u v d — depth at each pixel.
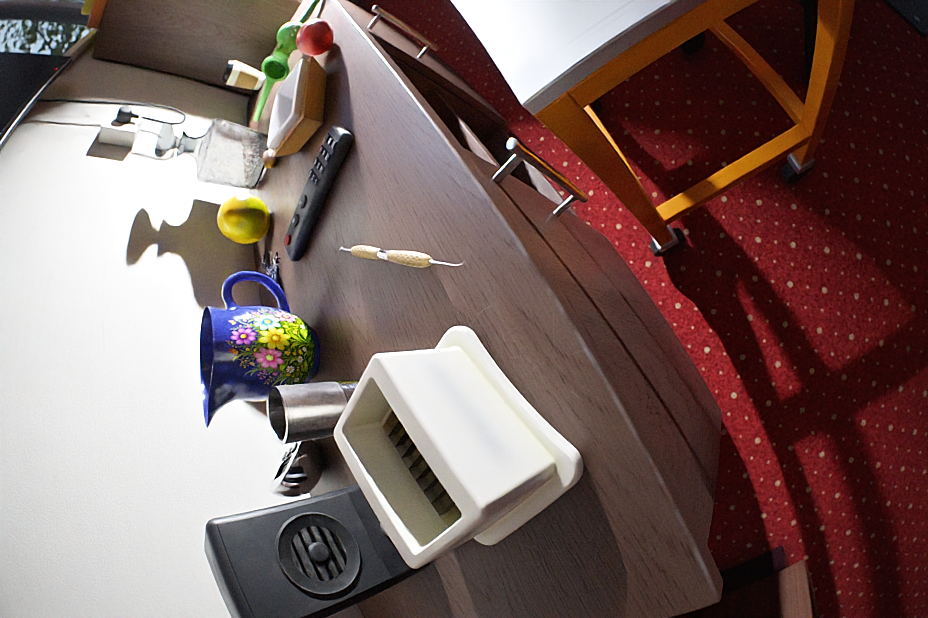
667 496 0.148
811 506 0.388
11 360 0.177
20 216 0.236
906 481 0.242
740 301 0.538
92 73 0.432
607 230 0.719
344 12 0.441
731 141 0.543
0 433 0.129
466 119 0.757
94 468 0.219
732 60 0.519
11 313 0.195
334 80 0.414
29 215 0.252
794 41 0.410
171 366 0.364
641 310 0.445
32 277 0.238
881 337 0.340
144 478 0.262
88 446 0.226
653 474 0.154
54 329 0.247
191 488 0.298
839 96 0.367
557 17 0.187
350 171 0.353
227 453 0.357
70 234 0.311
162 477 0.280
